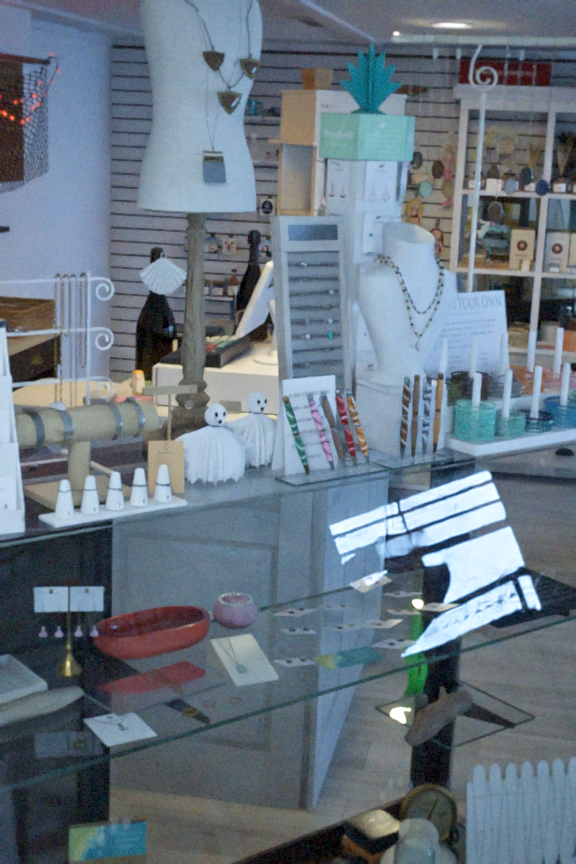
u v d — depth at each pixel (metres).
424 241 2.104
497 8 4.670
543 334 7.068
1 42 5.208
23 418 1.734
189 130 1.944
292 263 2.129
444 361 2.227
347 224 2.229
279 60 7.129
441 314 2.141
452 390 2.273
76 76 6.788
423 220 7.172
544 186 2.424
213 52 1.896
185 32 1.893
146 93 7.305
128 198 7.456
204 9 1.908
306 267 2.142
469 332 2.375
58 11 5.602
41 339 5.529
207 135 1.953
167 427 1.940
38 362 5.495
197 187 1.950
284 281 2.114
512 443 2.195
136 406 1.832
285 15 5.334
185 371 2.075
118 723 1.866
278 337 2.138
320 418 1.947
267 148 7.246
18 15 5.351
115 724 1.873
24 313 5.384
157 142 1.957
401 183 2.280
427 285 2.112
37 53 6.251
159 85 1.938
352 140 2.177
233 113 1.974
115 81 7.323
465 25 5.420
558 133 6.940
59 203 6.694
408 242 2.086
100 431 1.799
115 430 1.814
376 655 2.157
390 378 2.140
